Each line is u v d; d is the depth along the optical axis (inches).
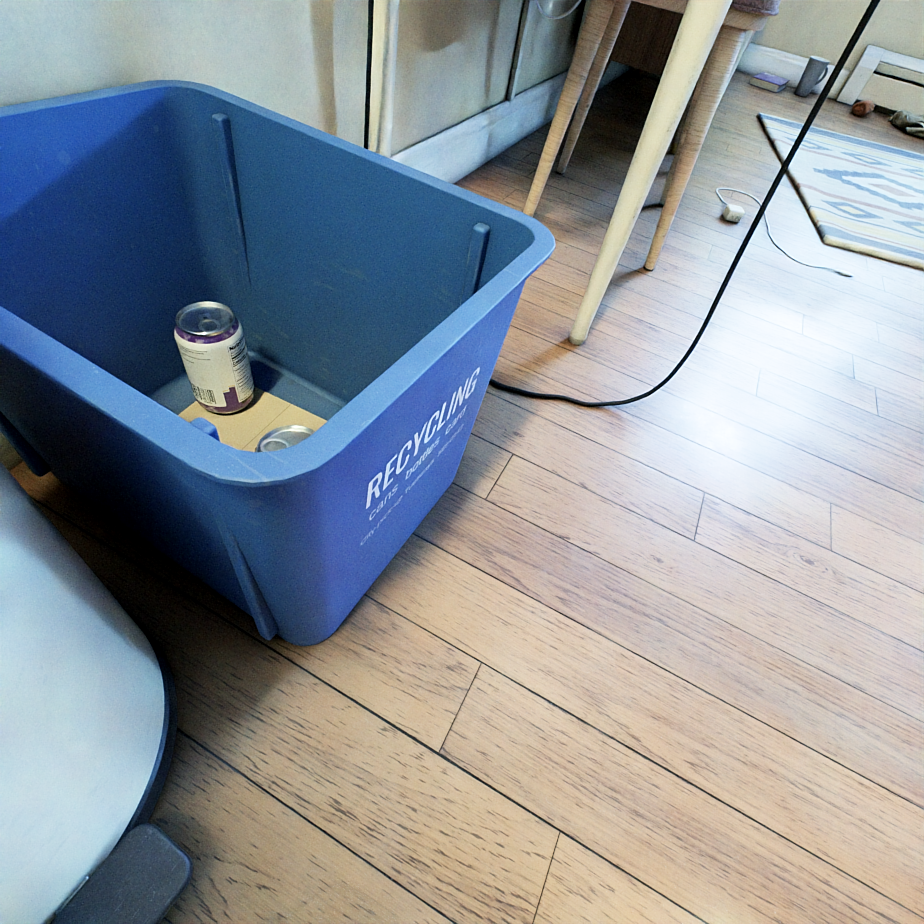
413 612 18.95
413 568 20.10
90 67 17.24
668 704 18.19
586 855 14.99
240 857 13.79
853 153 70.25
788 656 20.12
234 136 18.97
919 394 33.90
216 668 16.71
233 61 21.78
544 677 18.14
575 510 23.20
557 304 34.26
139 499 14.32
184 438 8.38
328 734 15.98
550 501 23.32
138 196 19.10
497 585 20.18
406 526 19.15
